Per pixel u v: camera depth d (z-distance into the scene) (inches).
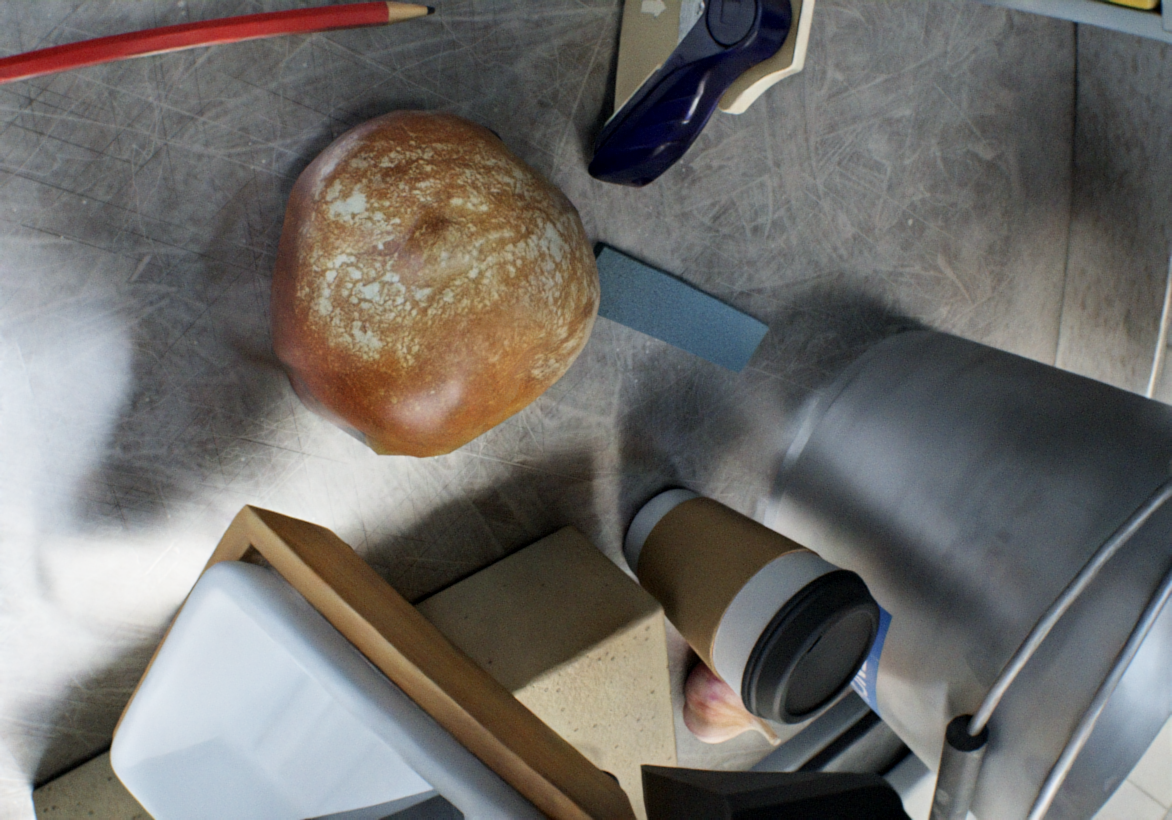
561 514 14.59
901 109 15.08
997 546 12.92
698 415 15.36
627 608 12.93
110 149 8.76
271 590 7.63
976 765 12.36
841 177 14.92
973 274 18.40
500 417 10.95
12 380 9.13
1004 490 13.24
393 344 9.24
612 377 13.98
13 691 10.52
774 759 23.22
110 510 10.44
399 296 9.06
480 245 9.15
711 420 15.59
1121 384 20.58
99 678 11.22
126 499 10.51
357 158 9.19
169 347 10.09
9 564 9.90
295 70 9.53
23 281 8.78
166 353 10.09
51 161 8.44
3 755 10.75
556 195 10.23
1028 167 18.12
